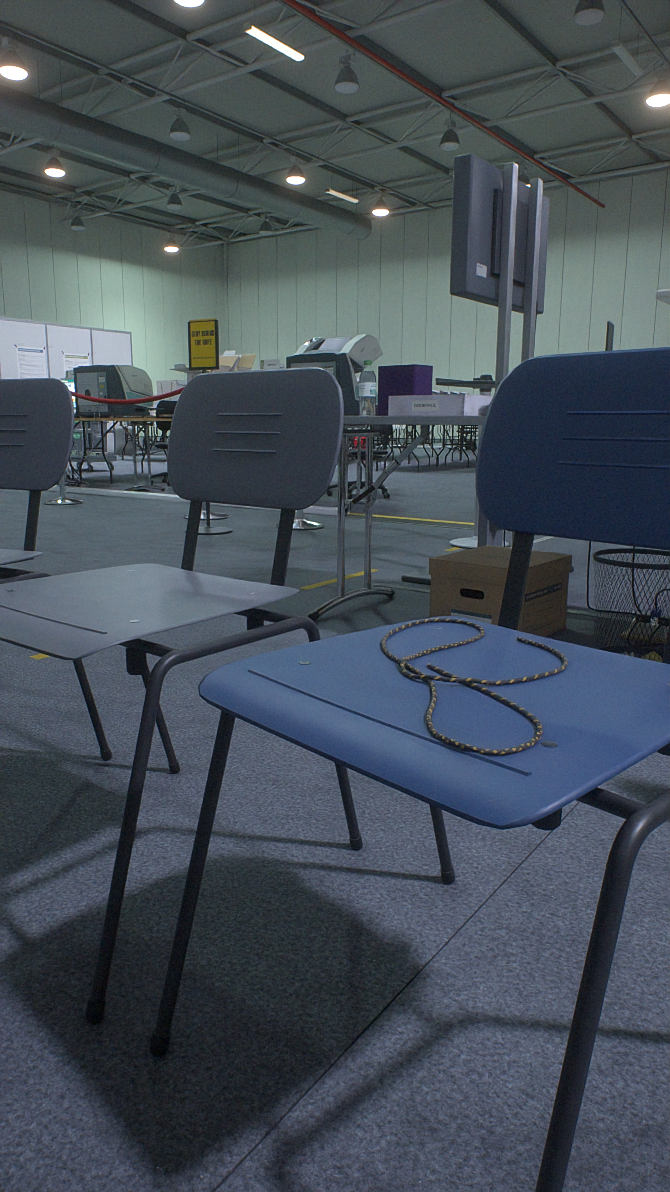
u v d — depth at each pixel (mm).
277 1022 963
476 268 3202
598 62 18966
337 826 1429
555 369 1011
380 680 808
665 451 900
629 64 14932
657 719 697
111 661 2403
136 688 2162
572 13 16695
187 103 18756
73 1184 758
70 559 4163
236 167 26910
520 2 16264
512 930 1138
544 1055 914
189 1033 945
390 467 2889
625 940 1117
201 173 22280
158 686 962
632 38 17775
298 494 1271
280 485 1296
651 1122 827
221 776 905
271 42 14109
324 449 1244
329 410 1243
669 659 884
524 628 2567
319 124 22753
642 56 18289
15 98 17725
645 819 577
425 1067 896
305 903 1200
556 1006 991
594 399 969
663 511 896
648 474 912
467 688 785
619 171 24149
